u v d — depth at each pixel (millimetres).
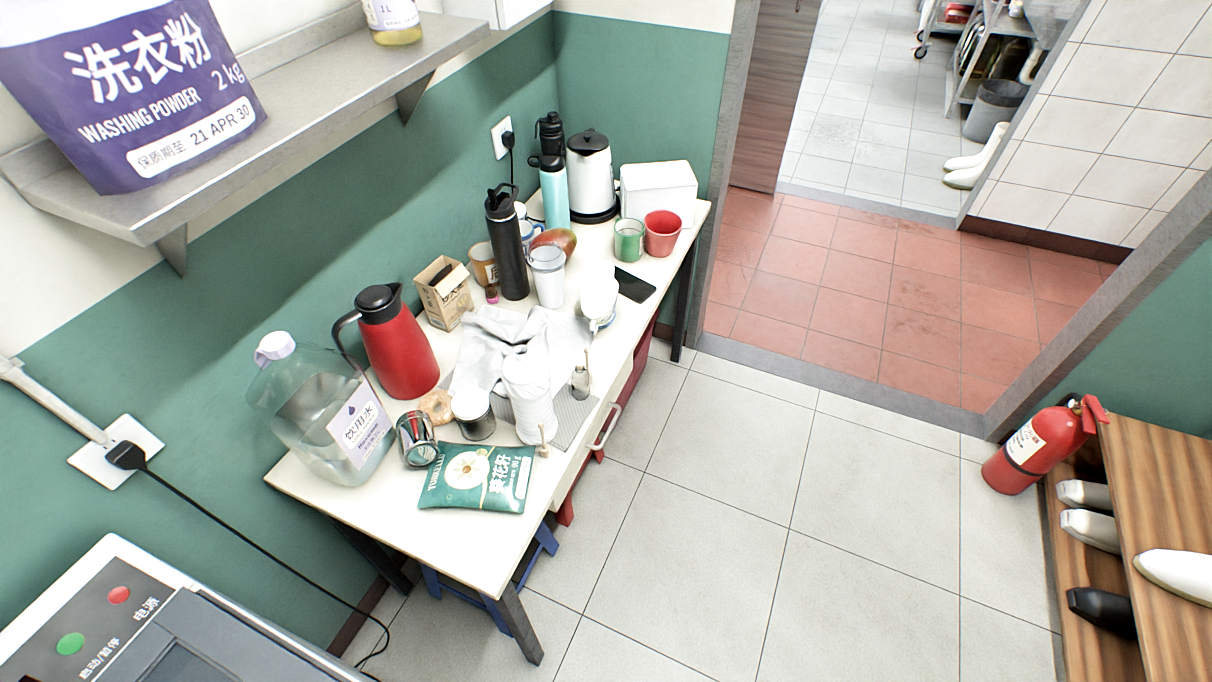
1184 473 1422
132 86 547
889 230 2743
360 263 1108
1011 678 1420
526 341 1262
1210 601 1185
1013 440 1674
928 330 2270
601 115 1640
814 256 2611
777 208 2888
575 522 1725
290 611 1228
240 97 653
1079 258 2573
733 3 1284
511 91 1420
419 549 936
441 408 1118
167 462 854
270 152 652
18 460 675
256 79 789
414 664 1462
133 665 707
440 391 1135
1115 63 2050
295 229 943
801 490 1789
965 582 1585
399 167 1128
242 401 947
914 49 4375
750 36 1380
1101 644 1383
